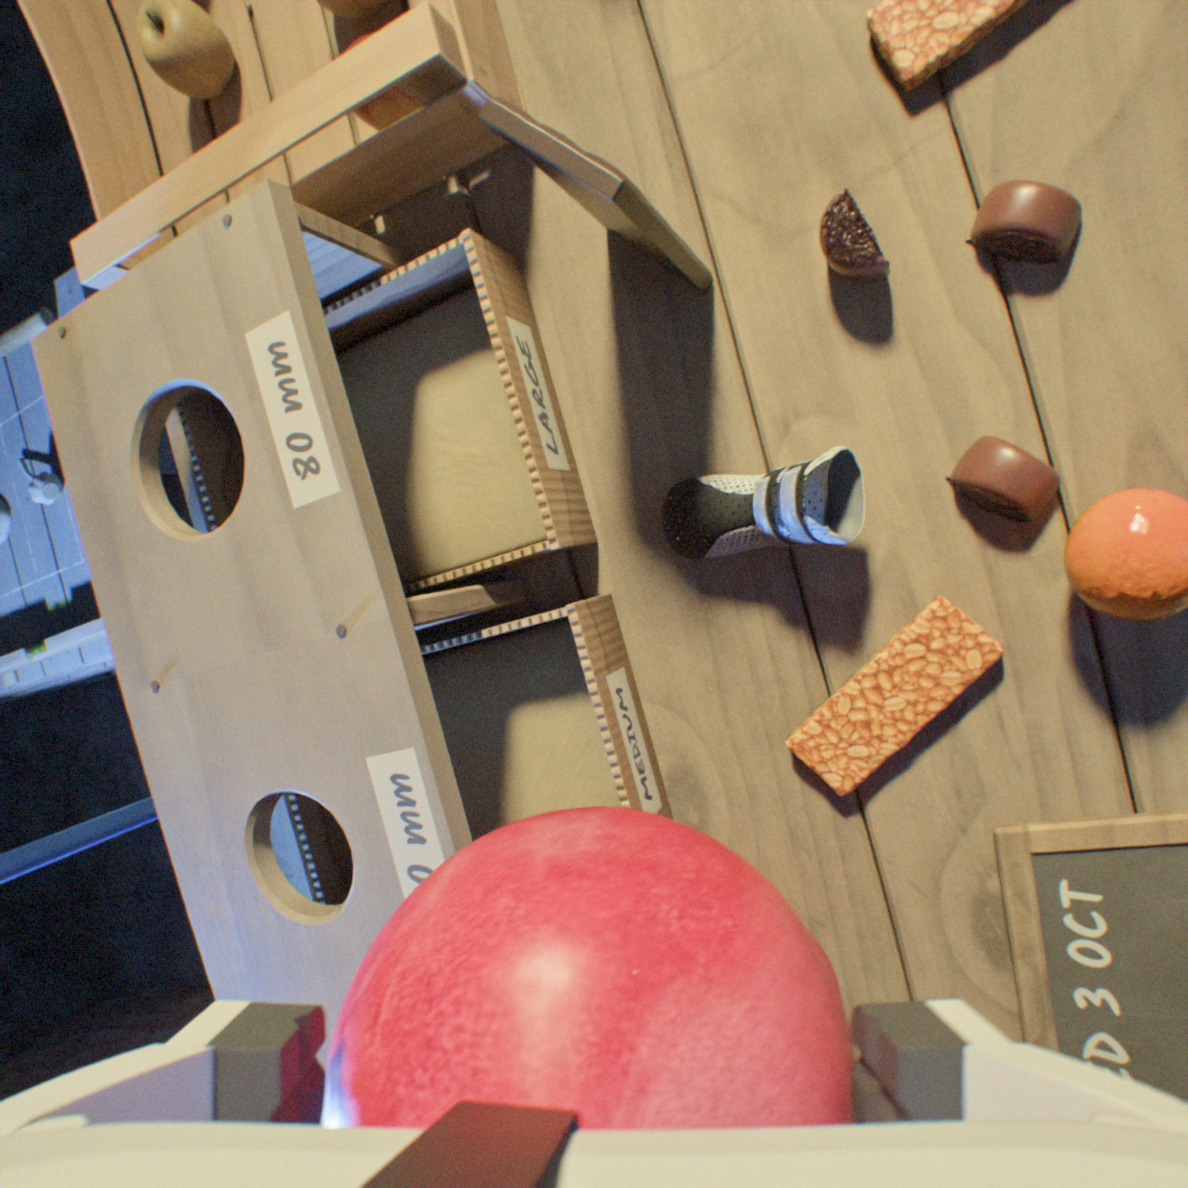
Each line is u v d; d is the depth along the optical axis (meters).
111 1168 0.054
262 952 0.434
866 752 0.427
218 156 0.439
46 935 2.143
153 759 0.448
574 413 0.482
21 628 1.287
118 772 1.916
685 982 0.100
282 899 0.429
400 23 0.385
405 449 0.512
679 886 0.111
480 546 0.500
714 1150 0.057
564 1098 0.091
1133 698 0.387
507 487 0.487
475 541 0.501
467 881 0.116
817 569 0.439
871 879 0.449
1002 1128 0.060
